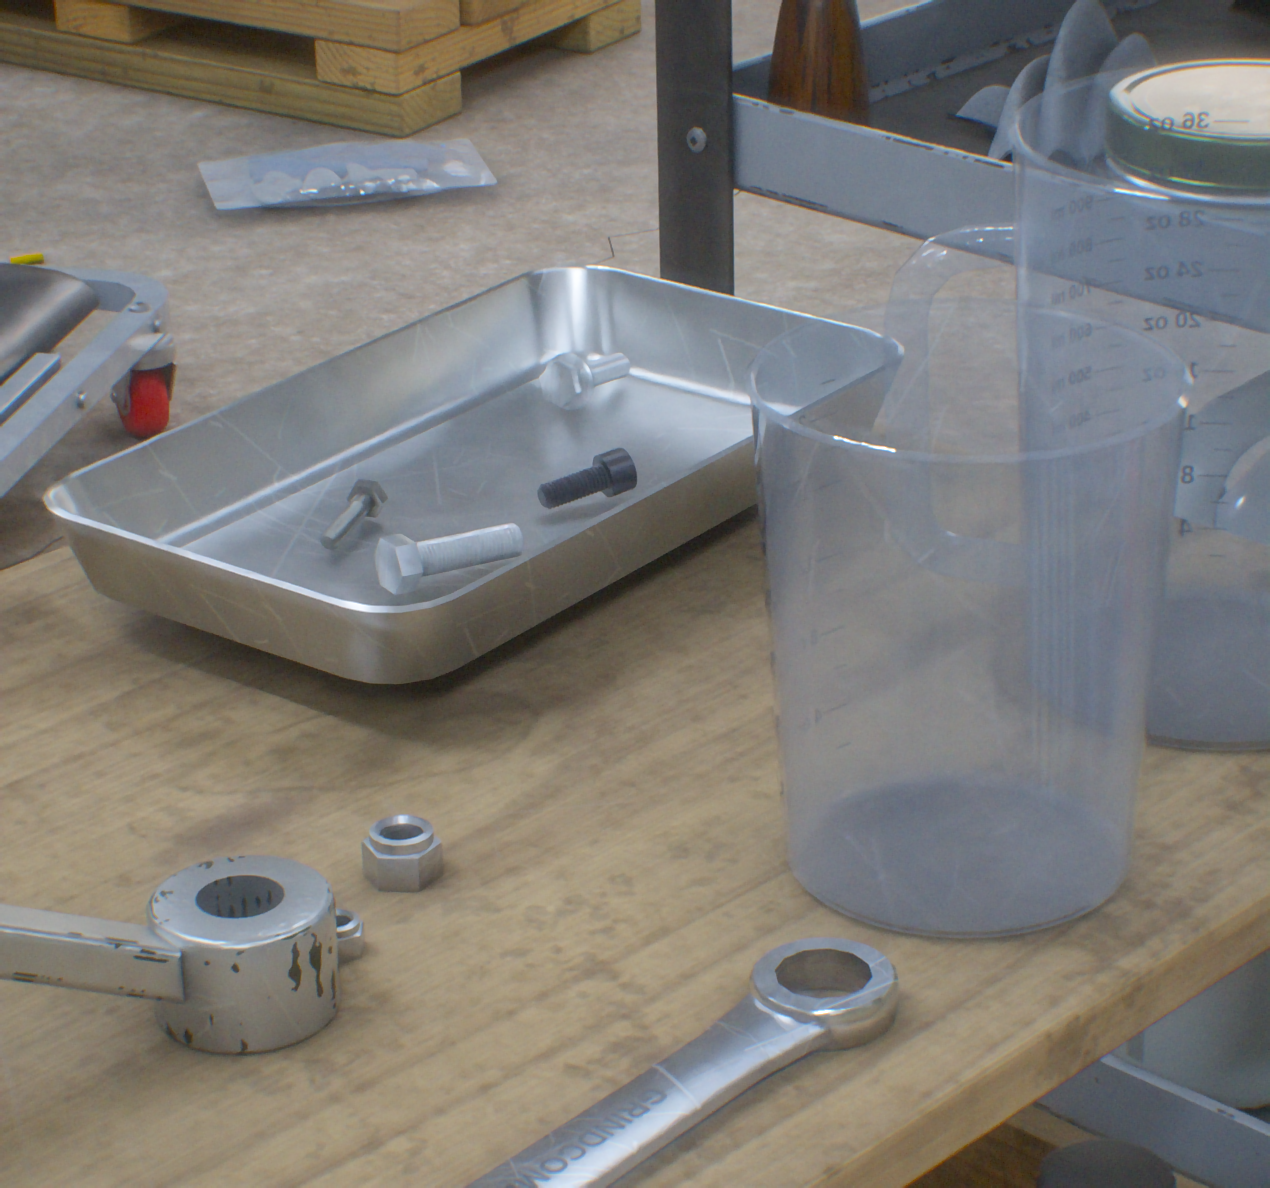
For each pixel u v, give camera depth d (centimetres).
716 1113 78.6
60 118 321.9
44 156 312.0
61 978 78.2
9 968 77.2
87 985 78.7
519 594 95.9
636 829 90.4
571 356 111.0
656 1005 82.8
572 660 99.2
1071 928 85.5
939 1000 82.7
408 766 93.7
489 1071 80.4
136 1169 77.2
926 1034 81.4
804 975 83.1
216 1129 78.5
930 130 144.2
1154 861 88.4
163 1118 78.9
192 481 104.2
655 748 94.3
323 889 82.0
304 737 95.3
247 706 97.1
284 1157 77.4
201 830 90.8
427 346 111.6
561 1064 80.6
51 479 247.2
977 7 152.1
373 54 312.5
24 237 292.9
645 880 88.0
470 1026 82.1
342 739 95.2
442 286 280.5
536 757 94.0
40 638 101.2
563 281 115.6
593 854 89.3
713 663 98.9
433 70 316.1
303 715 96.5
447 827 90.7
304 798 92.2
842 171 135.6
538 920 86.4
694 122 139.6
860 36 138.6
